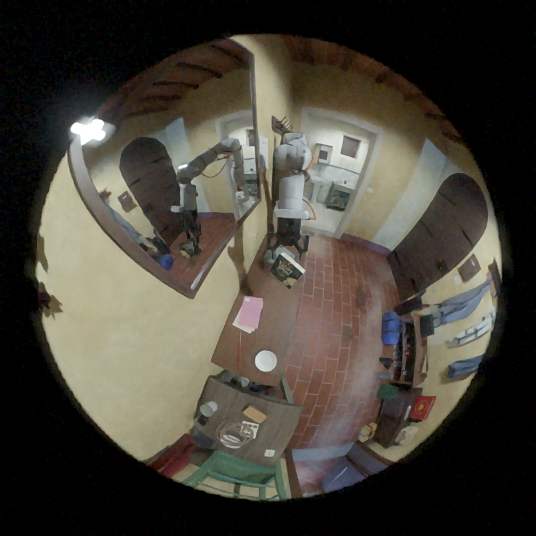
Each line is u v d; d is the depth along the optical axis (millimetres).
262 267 771
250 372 418
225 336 520
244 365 438
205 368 397
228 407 305
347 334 1113
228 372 593
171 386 181
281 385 642
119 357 66
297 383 849
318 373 893
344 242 2023
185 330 279
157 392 121
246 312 594
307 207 2888
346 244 2013
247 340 512
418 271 927
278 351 479
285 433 207
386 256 1807
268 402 334
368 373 762
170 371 196
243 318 575
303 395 756
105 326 58
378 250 1895
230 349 482
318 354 1022
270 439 181
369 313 1225
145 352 134
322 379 845
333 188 2369
